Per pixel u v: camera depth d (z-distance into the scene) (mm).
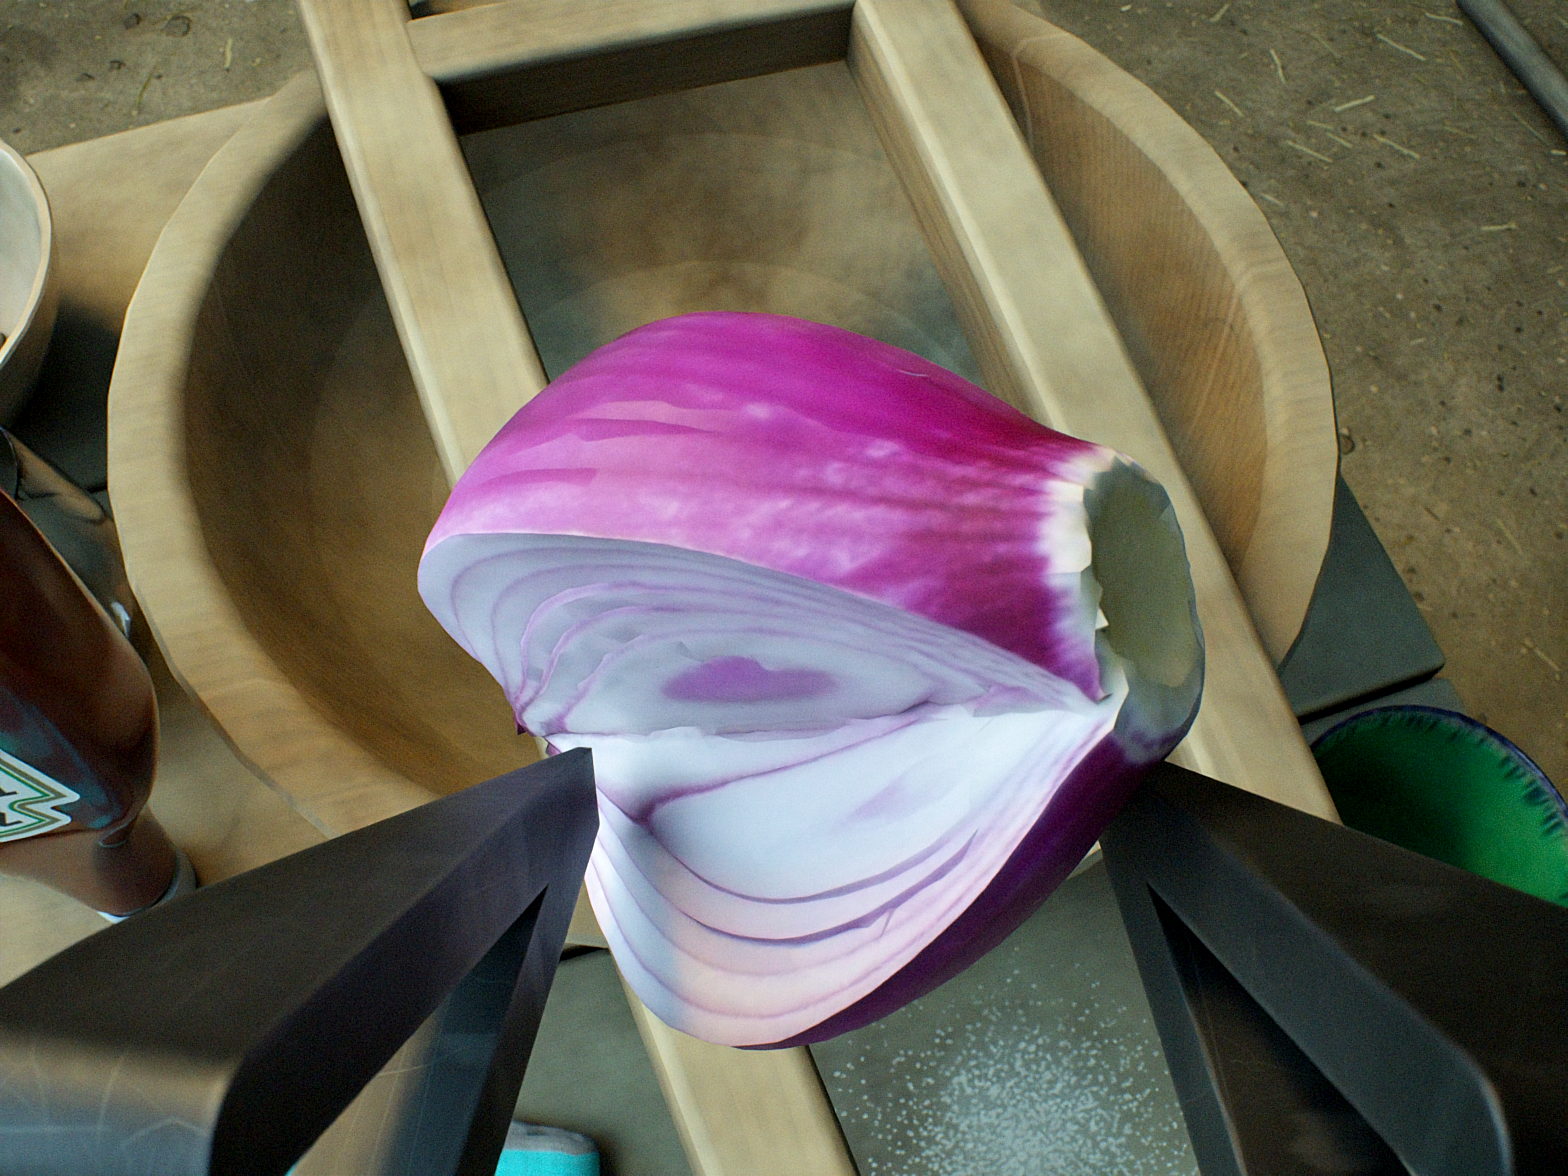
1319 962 89
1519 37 1465
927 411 114
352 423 423
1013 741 113
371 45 368
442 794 318
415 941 98
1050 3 1489
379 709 357
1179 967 120
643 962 141
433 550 124
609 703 146
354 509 411
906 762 121
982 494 106
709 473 110
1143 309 429
